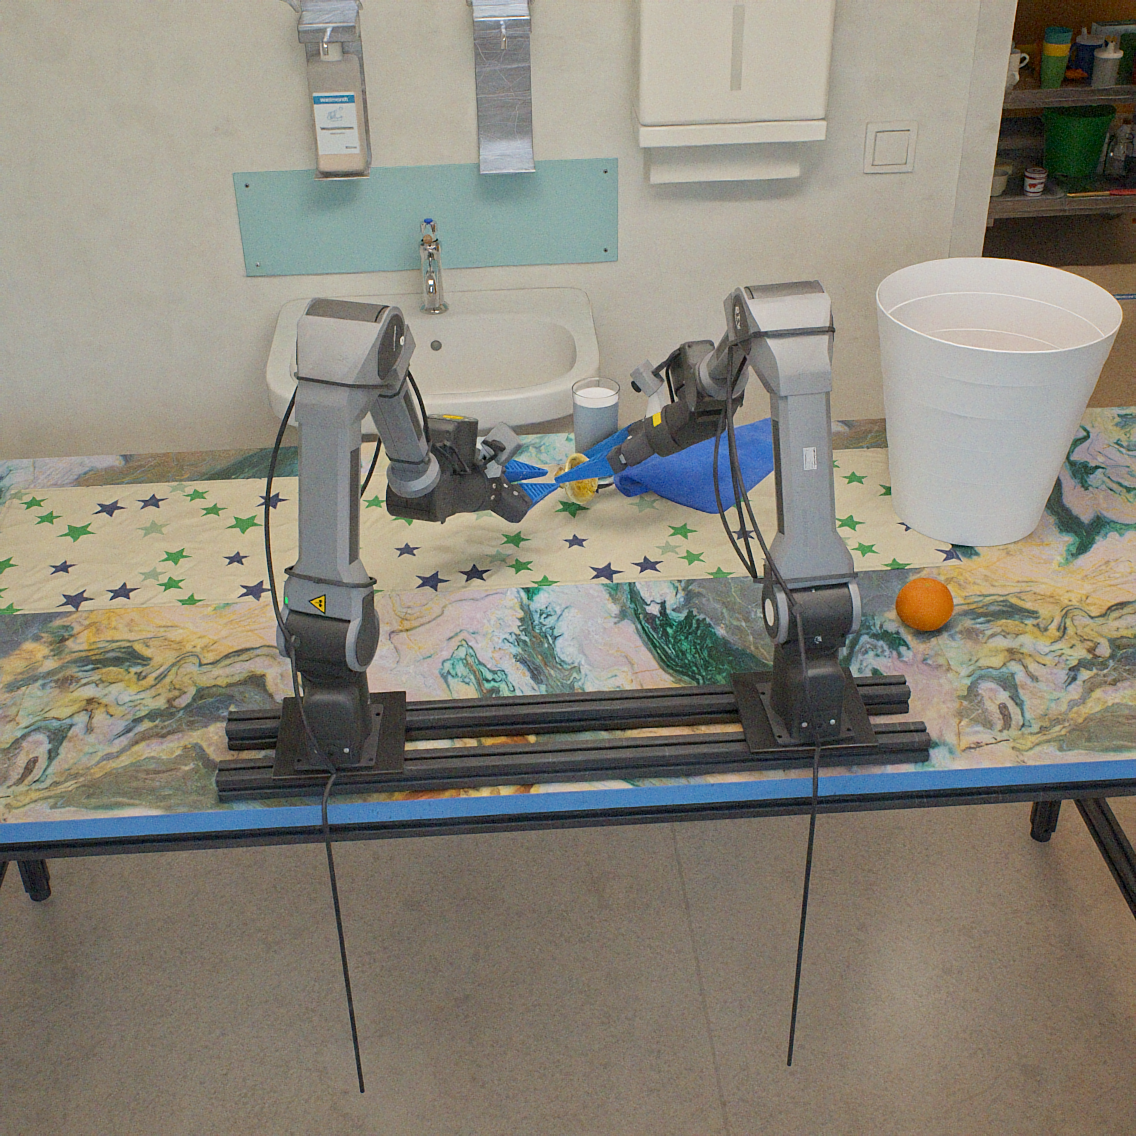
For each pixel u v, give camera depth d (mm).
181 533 1894
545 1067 2160
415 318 2351
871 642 1668
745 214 2400
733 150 2280
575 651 1665
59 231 2351
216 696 1611
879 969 2300
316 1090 2135
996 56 2284
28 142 2273
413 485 1559
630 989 2277
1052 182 4616
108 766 1517
